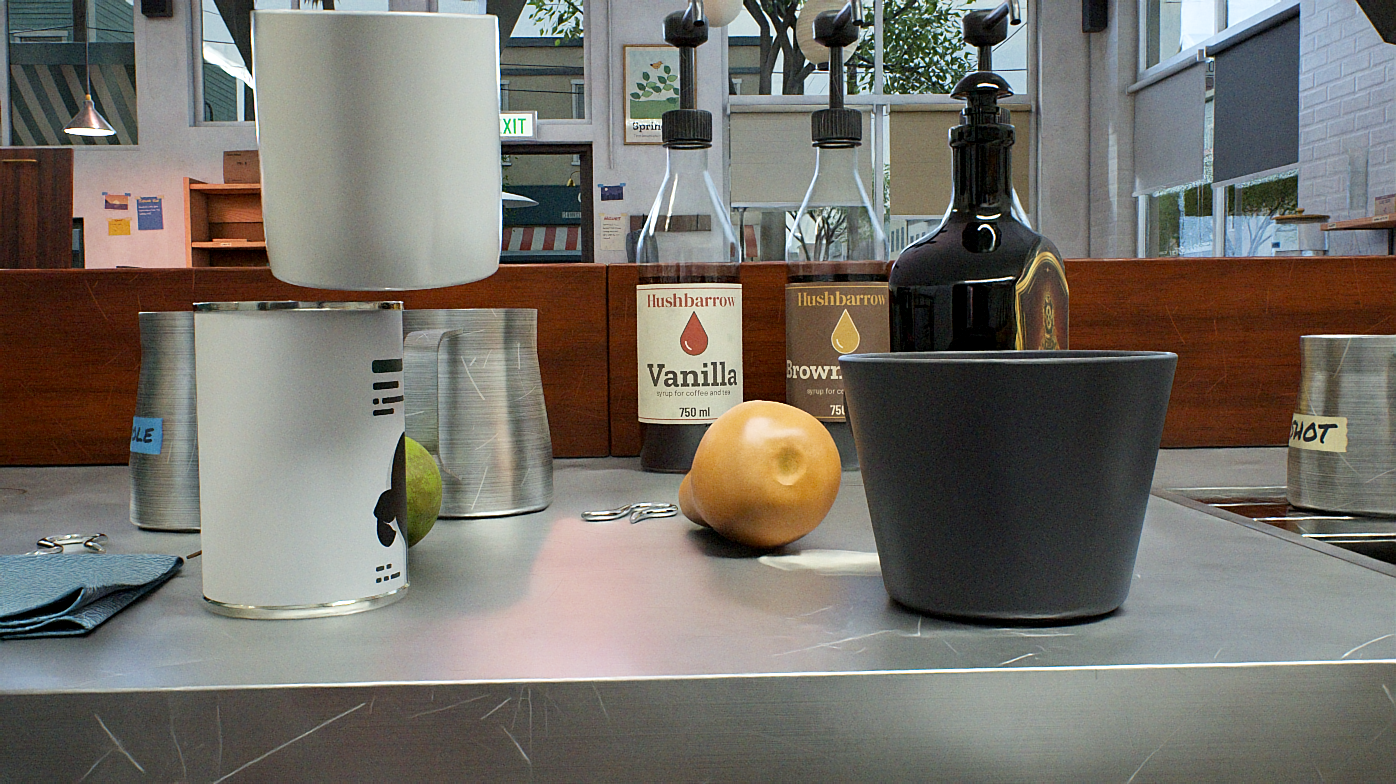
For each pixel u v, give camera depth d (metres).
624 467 0.961
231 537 0.474
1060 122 8.327
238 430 0.471
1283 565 0.553
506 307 1.018
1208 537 0.626
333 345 0.473
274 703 0.388
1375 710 0.401
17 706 0.385
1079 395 0.428
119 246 8.140
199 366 0.484
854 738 0.395
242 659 0.417
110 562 0.554
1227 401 1.044
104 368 1.009
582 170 8.481
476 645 0.432
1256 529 0.644
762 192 8.353
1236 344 1.042
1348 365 0.701
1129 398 0.436
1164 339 1.039
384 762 0.390
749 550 0.605
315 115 0.438
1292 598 0.488
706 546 0.617
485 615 0.476
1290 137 5.896
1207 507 0.713
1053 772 0.398
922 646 0.423
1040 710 0.397
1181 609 0.472
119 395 1.010
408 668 0.404
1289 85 5.904
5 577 0.530
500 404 0.717
